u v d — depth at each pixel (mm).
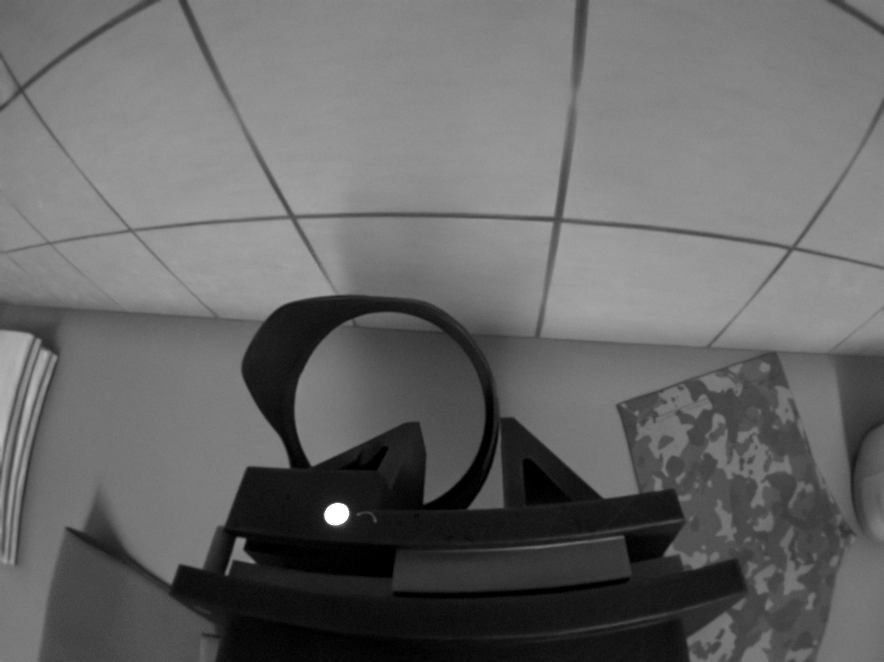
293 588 60
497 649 53
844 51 84
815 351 297
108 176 202
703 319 280
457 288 287
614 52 125
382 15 124
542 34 125
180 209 233
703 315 275
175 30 121
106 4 99
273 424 140
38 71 117
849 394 274
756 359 304
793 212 170
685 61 120
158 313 392
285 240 257
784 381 291
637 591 54
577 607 54
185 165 197
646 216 200
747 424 281
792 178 152
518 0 114
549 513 68
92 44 115
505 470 107
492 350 337
